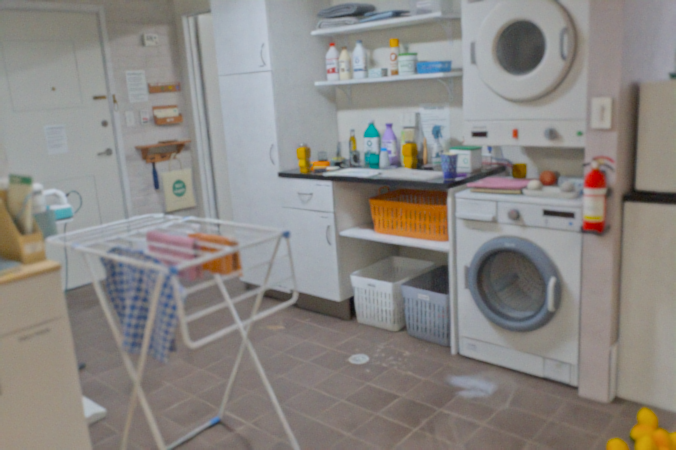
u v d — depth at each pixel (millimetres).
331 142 4021
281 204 3692
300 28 3706
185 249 1918
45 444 2051
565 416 2460
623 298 2483
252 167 3856
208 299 4151
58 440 2084
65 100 4404
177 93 5098
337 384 2849
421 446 2322
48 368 2032
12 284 1919
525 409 2531
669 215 2301
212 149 5250
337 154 3779
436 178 3017
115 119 4691
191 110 5121
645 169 2359
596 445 2257
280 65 3613
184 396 2831
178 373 3070
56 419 2071
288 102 3692
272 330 3541
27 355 1976
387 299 3369
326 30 3651
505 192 2735
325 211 3451
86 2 4445
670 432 2309
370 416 2556
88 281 4674
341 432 2451
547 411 2505
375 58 3733
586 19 2396
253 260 4052
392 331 3414
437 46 3428
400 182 3045
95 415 2646
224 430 2522
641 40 2395
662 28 2602
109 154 4694
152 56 4892
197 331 3601
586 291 2497
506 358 2868
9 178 2153
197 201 5343
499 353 2888
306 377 2938
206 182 5276
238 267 2036
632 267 2433
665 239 2328
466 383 2777
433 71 3269
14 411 1962
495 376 2826
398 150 3763
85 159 4560
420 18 3203
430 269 3593
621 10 2190
